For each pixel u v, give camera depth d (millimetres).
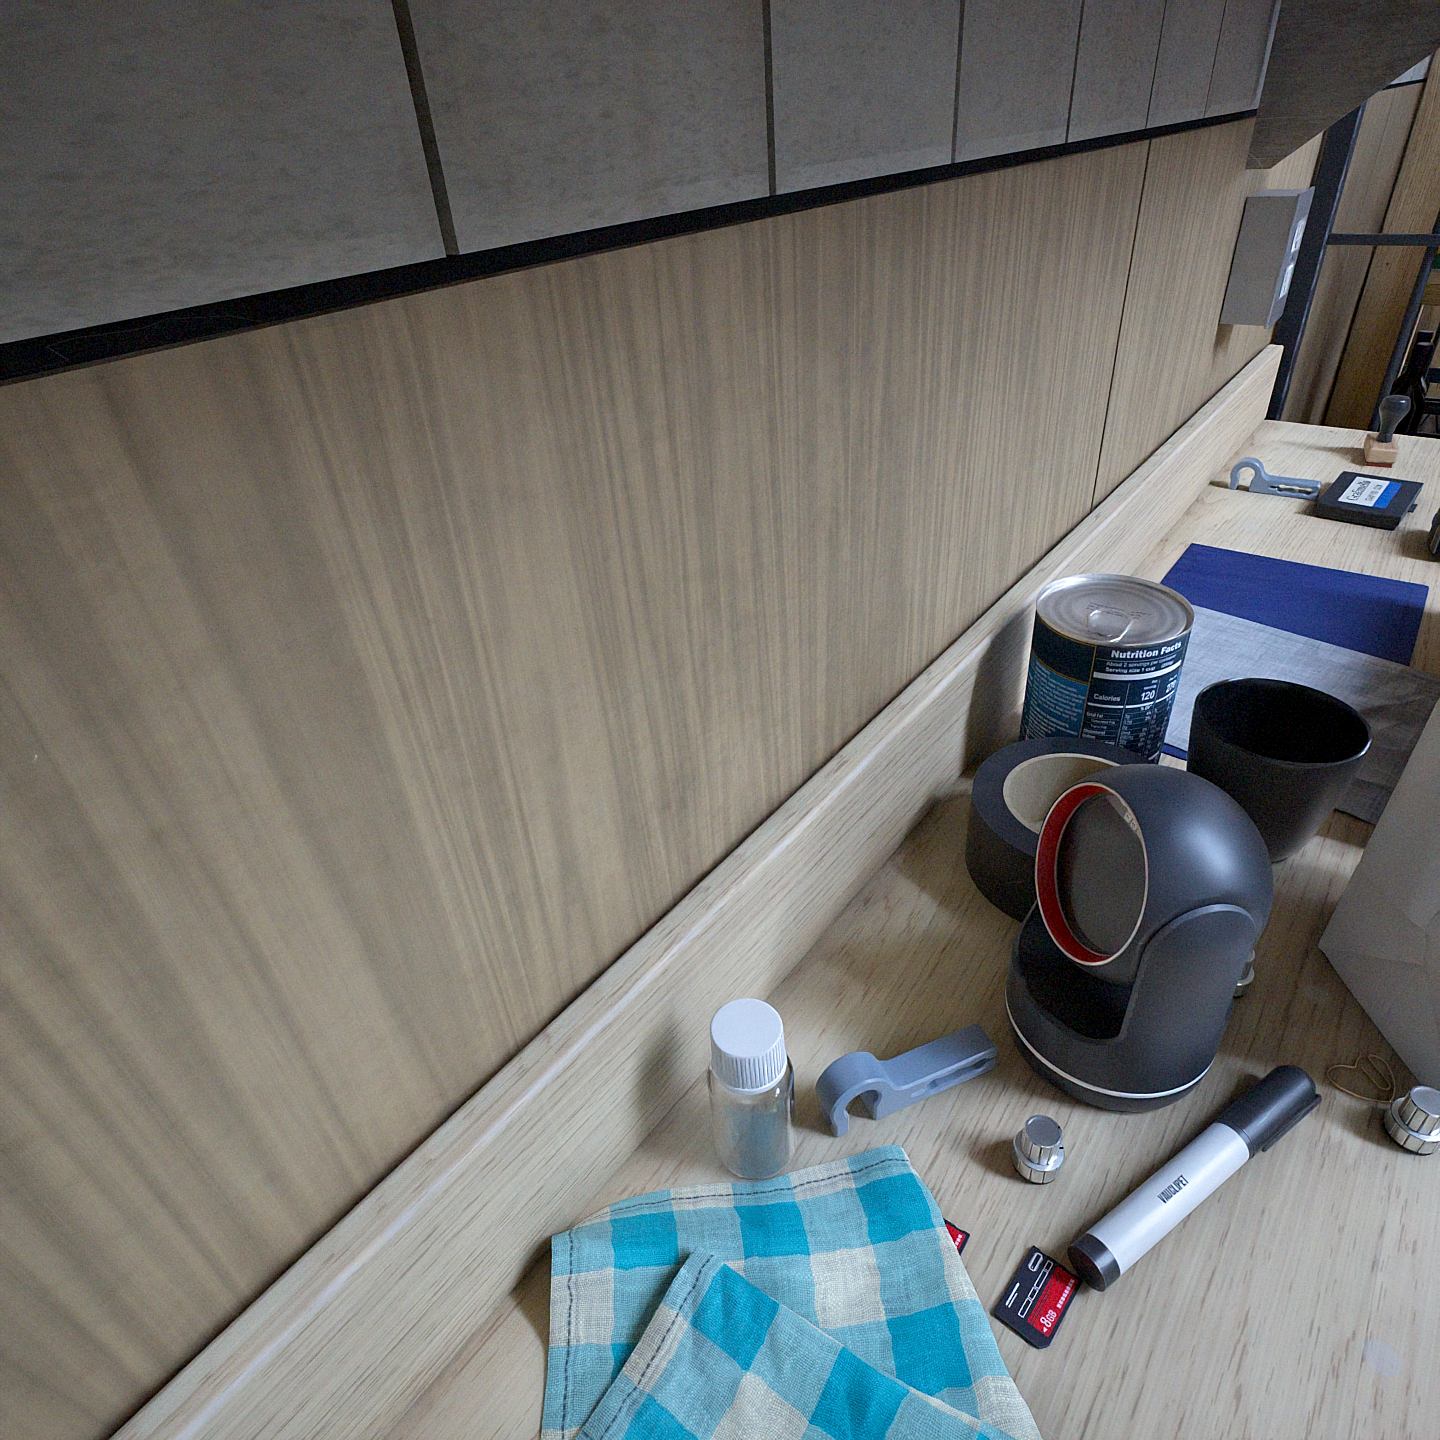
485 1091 316
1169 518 860
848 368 379
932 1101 399
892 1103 390
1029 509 610
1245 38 679
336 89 189
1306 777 449
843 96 322
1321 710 497
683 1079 403
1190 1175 346
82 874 197
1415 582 760
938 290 420
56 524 173
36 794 185
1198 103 638
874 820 490
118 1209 228
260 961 240
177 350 181
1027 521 614
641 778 351
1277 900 480
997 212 444
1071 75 465
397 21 200
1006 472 556
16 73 149
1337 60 713
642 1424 304
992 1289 334
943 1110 395
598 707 318
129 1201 230
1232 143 737
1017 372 524
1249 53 699
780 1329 317
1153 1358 312
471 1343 331
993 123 414
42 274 160
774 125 301
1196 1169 348
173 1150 236
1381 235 1030
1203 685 649
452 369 232
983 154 418
